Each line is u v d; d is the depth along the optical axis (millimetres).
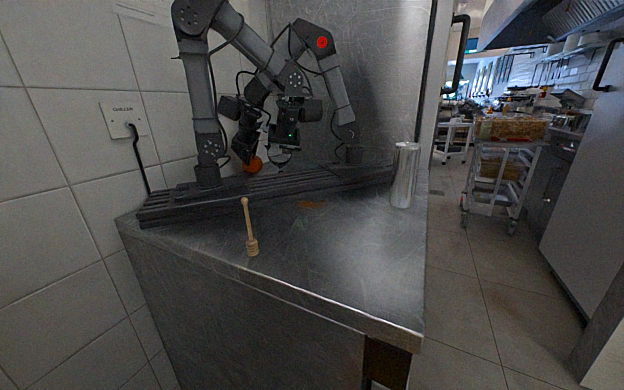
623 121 1028
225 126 850
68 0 454
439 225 2170
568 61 3083
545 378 963
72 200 499
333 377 354
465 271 1578
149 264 544
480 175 2000
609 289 863
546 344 1095
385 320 271
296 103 622
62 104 466
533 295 1368
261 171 912
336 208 566
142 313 668
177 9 429
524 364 1016
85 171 512
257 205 584
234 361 508
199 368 635
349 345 311
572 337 1123
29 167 438
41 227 463
